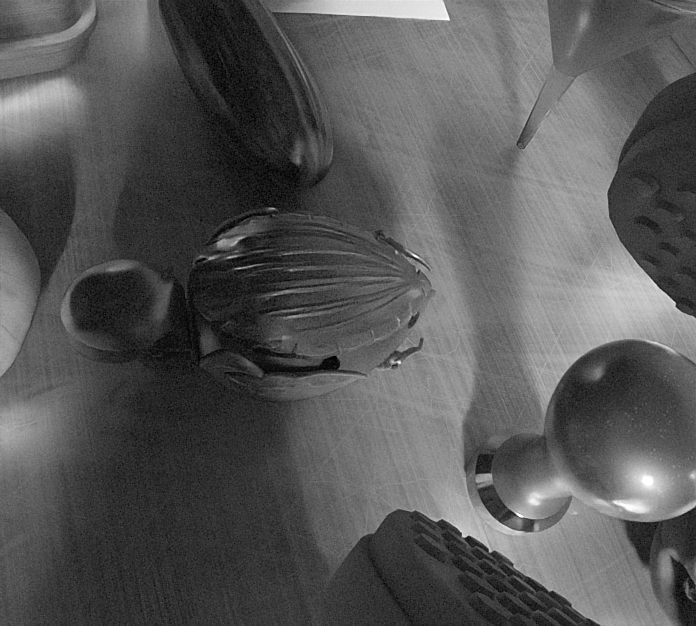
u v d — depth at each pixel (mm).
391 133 294
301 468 216
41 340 217
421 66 320
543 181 299
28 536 188
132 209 249
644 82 355
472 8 353
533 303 266
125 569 190
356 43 319
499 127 310
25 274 189
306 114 233
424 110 305
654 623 213
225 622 189
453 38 336
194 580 192
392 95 306
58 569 185
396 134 294
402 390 236
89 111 267
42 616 179
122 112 270
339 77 305
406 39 328
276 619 192
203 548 197
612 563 221
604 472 136
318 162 237
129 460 205
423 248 267
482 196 287
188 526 200
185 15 244
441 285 261
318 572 201
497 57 336
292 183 240
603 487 138
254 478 211
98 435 207
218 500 205
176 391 219
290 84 233
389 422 229
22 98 263
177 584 191
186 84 284
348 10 329
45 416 206
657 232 56
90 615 182
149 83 280
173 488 204
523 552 217
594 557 221
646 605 216
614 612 213
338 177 276
